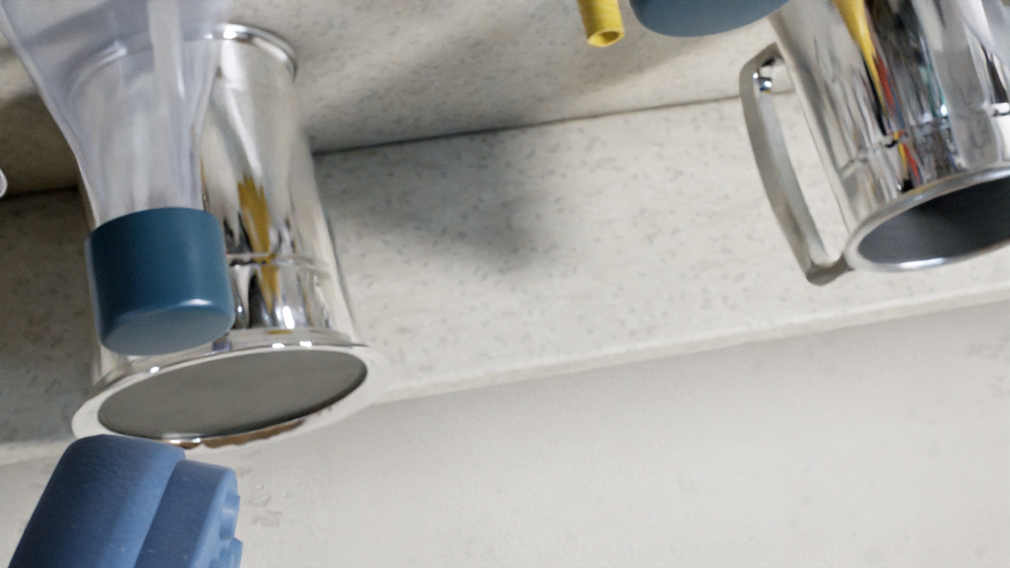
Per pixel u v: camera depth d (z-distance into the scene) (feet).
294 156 2.132
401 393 2.445
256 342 1.960
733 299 2.536
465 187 2.530
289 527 2.484
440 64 2.357
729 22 1.053
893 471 2.647
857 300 2.565
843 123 2.059
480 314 2.471
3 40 2.057
